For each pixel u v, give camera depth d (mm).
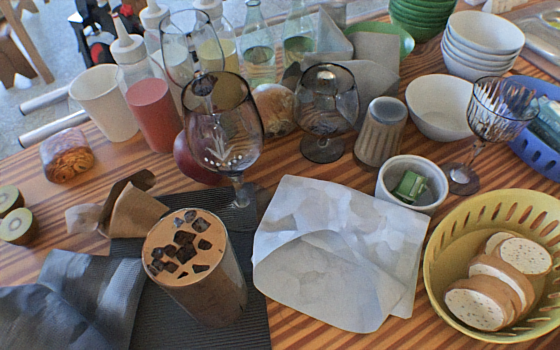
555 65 643
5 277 403
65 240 437
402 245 384
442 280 384
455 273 388
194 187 486
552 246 381
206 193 474
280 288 388
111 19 1364
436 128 468
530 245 364
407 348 343
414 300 374
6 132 1925
